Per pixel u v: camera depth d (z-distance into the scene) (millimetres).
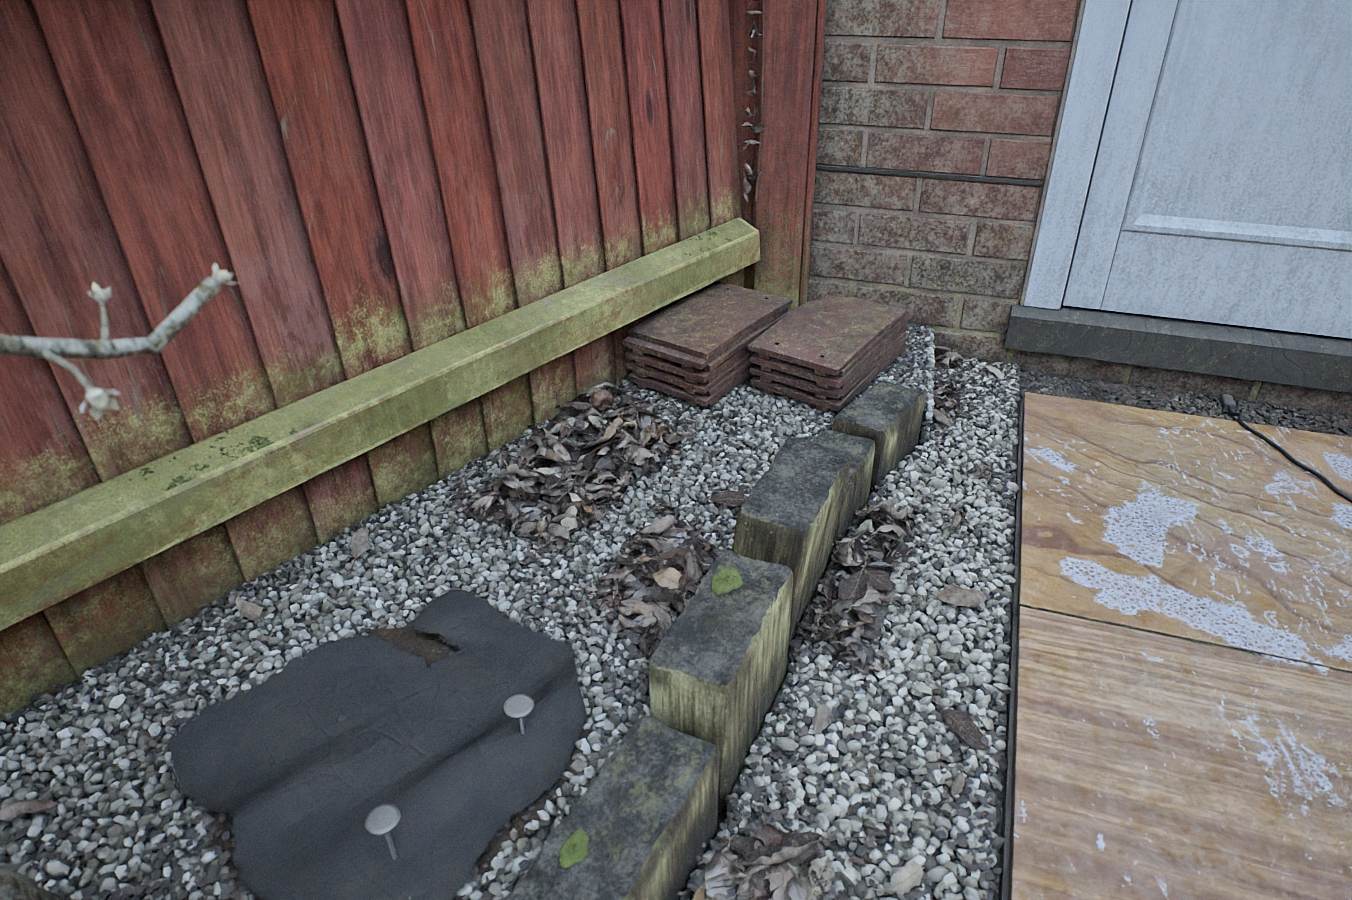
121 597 922
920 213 1568
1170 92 1347
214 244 899
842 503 1139
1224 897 705
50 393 815
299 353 1005
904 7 1408
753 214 1638
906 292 1651
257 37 869
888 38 1442
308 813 747
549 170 1235
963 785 823
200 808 757
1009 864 759
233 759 795
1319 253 1379
